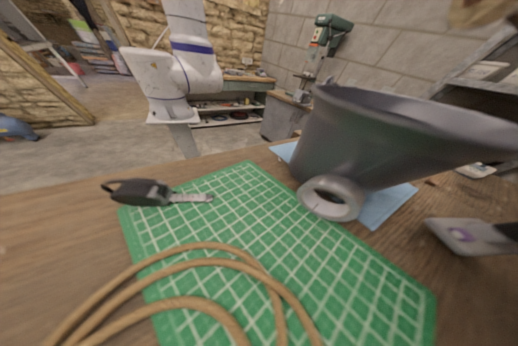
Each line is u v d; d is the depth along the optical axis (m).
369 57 1.049
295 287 0.175
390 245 0.239
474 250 0.185
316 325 0.152
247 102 2.157
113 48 3.938
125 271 0.160
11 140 1.357
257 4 1.494
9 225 0.190
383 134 0.143
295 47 1.490
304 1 1.241
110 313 0.142
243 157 0.379
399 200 0.326
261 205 0.263
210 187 0.280
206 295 0.159
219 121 2.166
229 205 0.254
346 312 0.164
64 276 0.159
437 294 0.192
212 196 0.258
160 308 0.141
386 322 0.161
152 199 0.202
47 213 0.207
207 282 0.168
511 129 0.184
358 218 0.272
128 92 2.844
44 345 0.118
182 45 0.462
